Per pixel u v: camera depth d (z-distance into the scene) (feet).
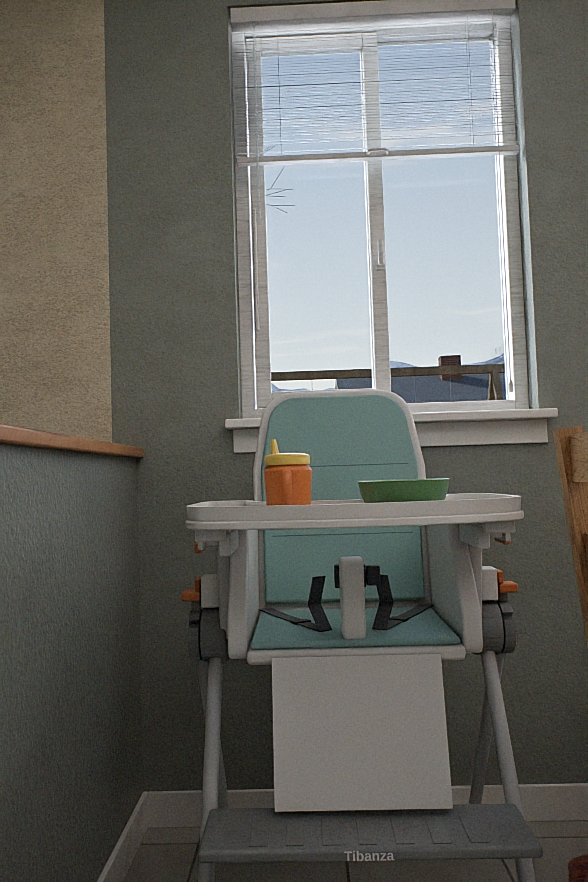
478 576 3.946
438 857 3.109
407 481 3.215
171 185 5.923
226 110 5.941
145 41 5.994
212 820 3.423
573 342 5.753
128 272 5.897
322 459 4.760
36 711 3.549
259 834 3.266
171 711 5.703
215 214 5.899
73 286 5.906
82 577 4.337
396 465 4.729
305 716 3.524
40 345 5.889
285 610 4.552
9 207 5.957
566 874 4.804
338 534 4.617
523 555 5.679
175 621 5.738
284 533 4.634
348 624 3.661
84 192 5.944
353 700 3.535
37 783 3.531
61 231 5.933
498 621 3.978
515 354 5.998
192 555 5.761
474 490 5.717
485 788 5.558
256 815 3.459
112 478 5.081
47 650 3.724
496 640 3.966
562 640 5.636
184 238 5.897
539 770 5.590
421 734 3.483
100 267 5.907
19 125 5.991
